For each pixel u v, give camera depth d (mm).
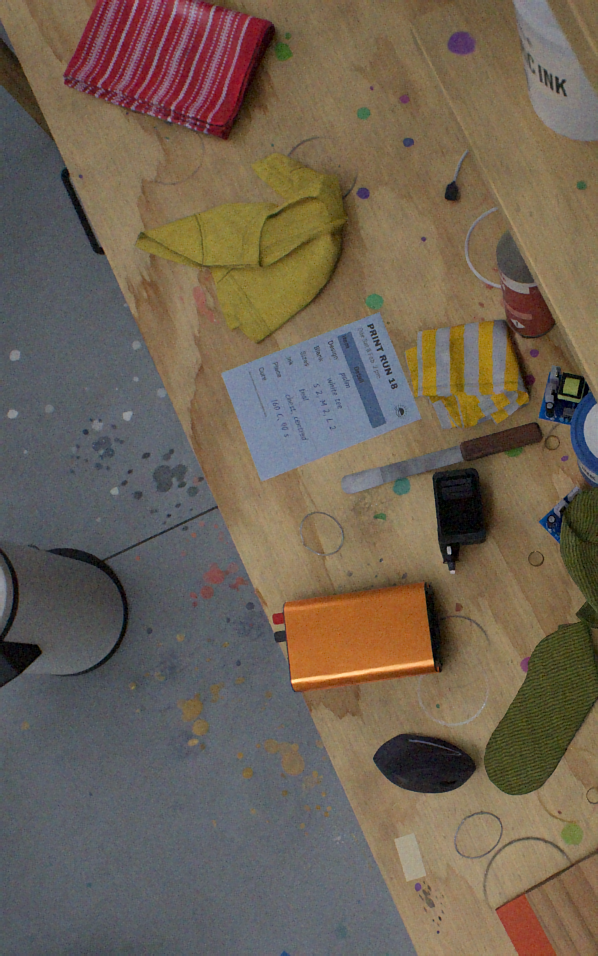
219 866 1859
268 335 1058
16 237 2037
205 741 1891
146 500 1957
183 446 1972
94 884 1857
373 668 950
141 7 1101
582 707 993
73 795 1880
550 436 1037
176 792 1878
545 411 1038
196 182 1083
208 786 1879
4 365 2000
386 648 952
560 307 617
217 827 1868
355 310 1060
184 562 1939
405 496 1031
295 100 1095
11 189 2052
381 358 1051
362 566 1022
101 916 1849
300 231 1045
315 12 1109
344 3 1110
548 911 951
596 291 618
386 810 988
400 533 1026
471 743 996
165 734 1894
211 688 1904
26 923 1849
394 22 1106
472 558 1022
